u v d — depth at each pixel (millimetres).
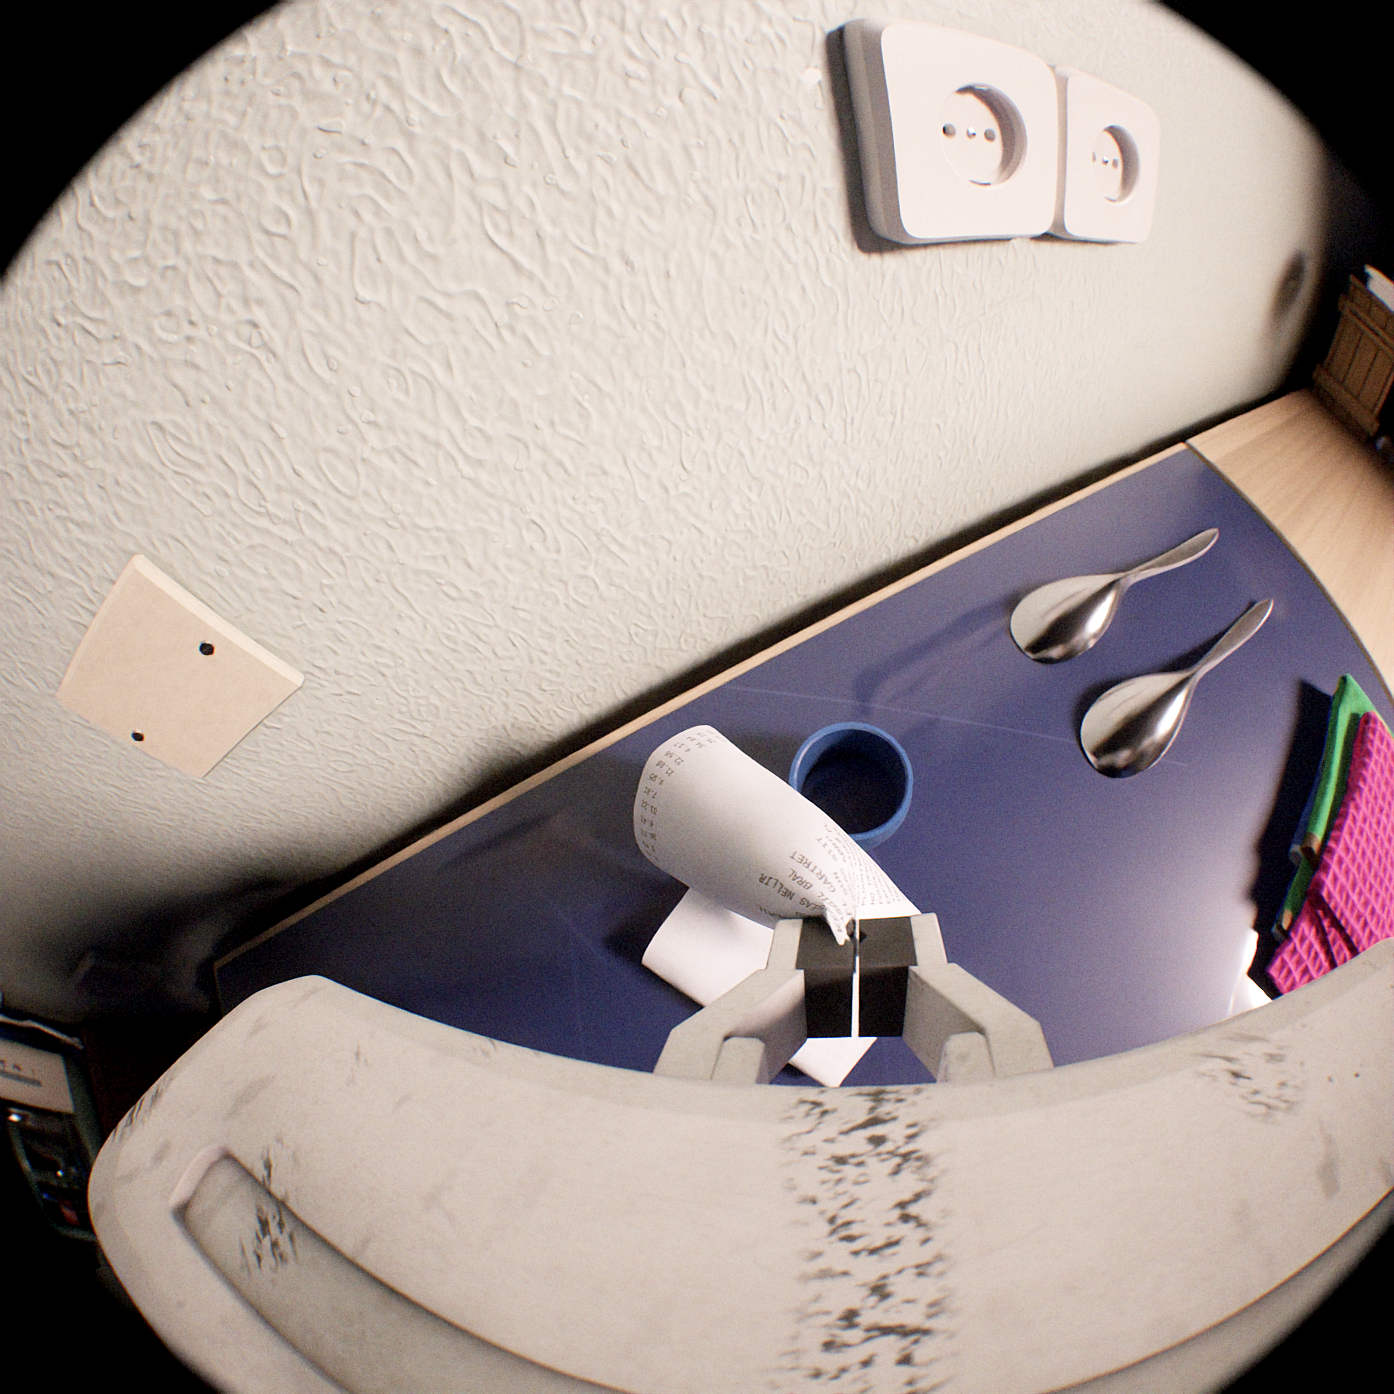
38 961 113
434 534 136
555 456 136
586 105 53
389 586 141
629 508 164
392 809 235
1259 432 222
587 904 190
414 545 135
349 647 150
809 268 112
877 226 100
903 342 146
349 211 52
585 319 104
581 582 182
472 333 94
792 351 136
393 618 151
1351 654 145
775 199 90
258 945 210
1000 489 245
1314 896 104
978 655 200
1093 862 157
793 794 124
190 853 171
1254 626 169
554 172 67
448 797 251
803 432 167
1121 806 162
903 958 76
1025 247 116
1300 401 231
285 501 100
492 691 205
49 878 102
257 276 50
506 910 195
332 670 153
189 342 50
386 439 105
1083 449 243
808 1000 80
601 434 136
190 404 62
